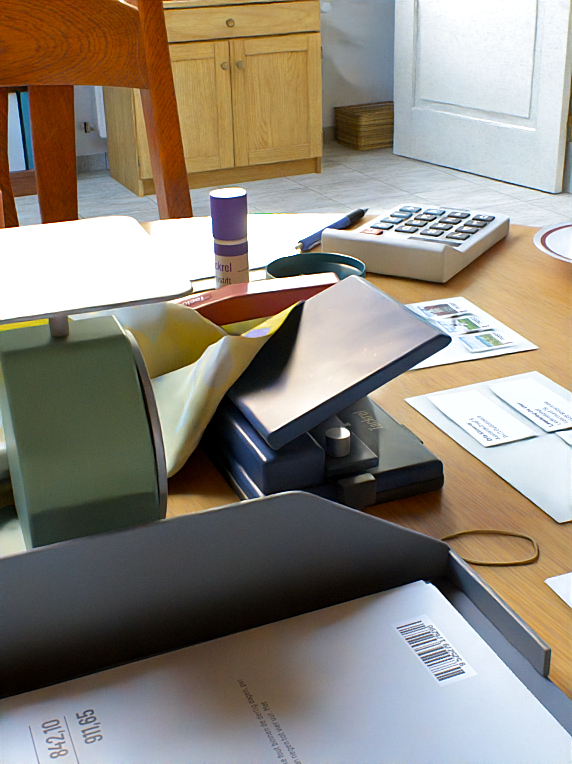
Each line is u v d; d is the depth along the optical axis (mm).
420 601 411
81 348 418
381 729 349
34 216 3909
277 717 355
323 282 652
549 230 869
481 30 4084
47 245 438
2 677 388
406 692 365
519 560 469
